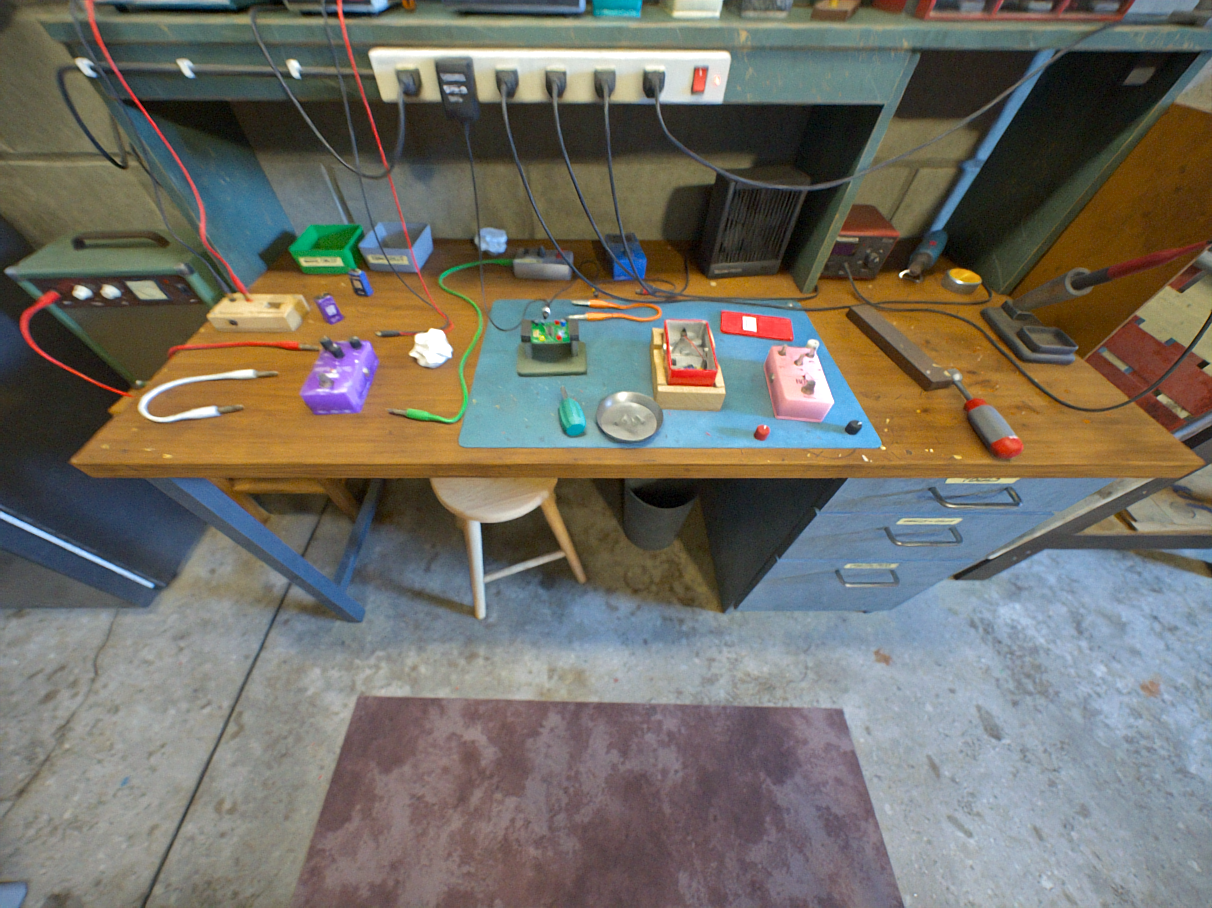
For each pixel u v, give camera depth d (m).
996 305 0.783
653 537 1.218
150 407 0.600
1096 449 0.561
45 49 0.712
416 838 0.877
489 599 1.198
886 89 0.562
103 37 0.517
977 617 1.174
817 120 0.748
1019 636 1.143
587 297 0.792
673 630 1.147
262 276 0.834
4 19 0.684
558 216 0.922
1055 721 1.018
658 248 0.920
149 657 1.096
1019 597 1.211
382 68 0.521
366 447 0.556
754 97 0.568
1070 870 0.855
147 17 0.520
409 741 0.983
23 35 0.698
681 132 0.804
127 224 0.932
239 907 0.815
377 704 1.030
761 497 0.925
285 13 0.556
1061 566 1.272
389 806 0.909
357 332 0.717
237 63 0.539
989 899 0.828
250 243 0.806
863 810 0.909
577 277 0.839
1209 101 0.771
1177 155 0.577
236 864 0.853
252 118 0.785
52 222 0.928
